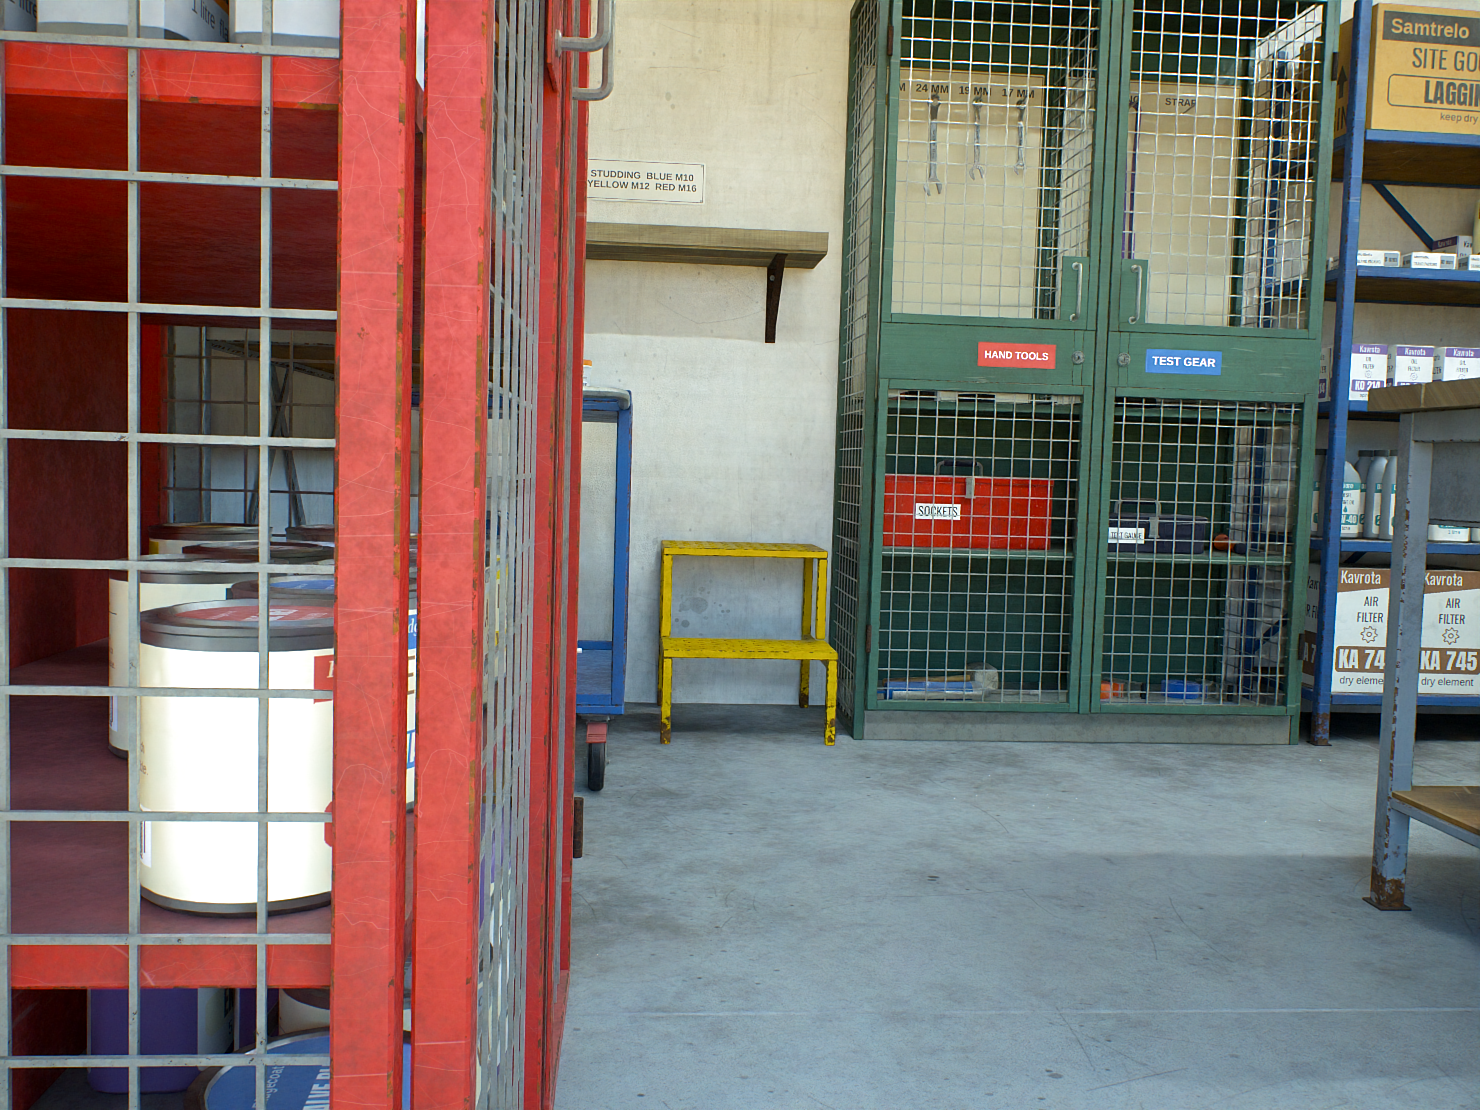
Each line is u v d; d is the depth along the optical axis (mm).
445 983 533
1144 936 1933
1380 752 2102
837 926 1937
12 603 1133
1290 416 3311
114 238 833
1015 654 3767
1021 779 2902
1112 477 3755
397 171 483
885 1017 1620
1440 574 3403
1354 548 3345
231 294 1114
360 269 484
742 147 3616
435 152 511
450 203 513
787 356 3665
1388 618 2089
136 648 499
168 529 1171
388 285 485
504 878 788
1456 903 2129
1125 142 3197
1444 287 3486
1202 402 3368
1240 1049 1559
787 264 3580
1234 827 2554
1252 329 3256
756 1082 1439
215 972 522
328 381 2309
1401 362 3351
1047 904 2064
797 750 3130
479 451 522
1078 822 2557
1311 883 2212
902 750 3165
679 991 1681
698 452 3663
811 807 2610
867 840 2390
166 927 531
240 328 1506
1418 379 3357
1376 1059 1543
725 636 3704
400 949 517
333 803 498
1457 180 3711
